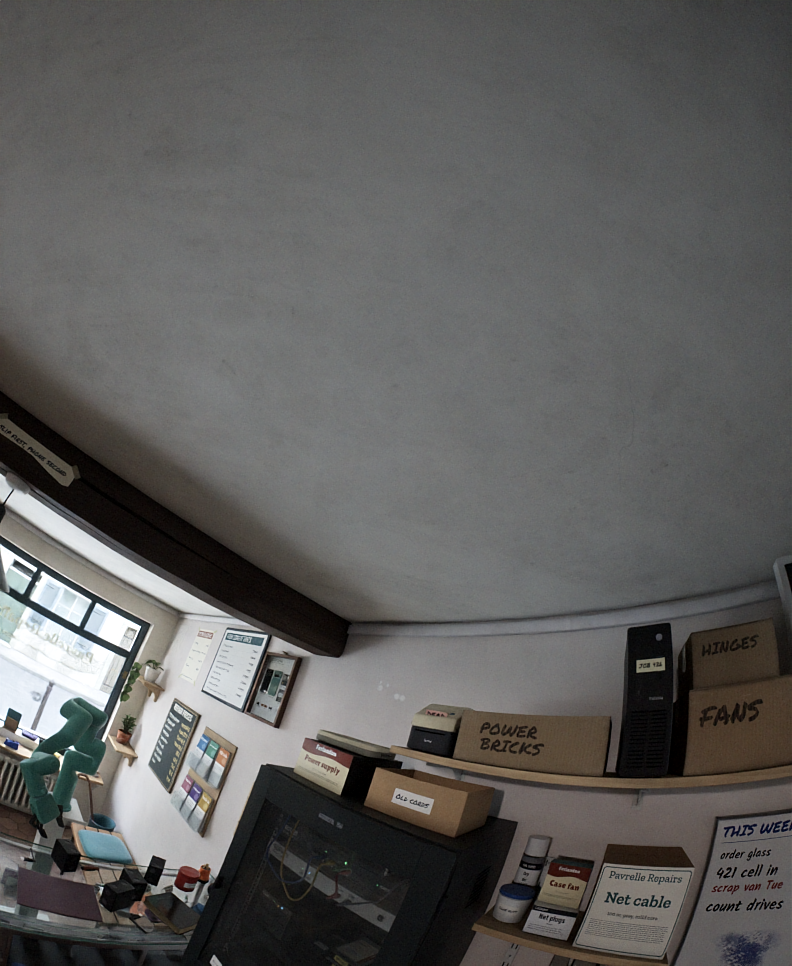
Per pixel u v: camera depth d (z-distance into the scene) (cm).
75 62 11.8
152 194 28.7
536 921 26.2
